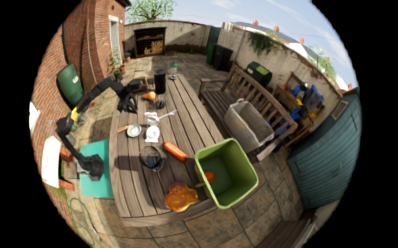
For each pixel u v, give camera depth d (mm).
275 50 1522
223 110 1261
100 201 492
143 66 2799
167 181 411
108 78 240
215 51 3137
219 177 460
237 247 358
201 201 370
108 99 1595
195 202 362
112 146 445
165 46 3884
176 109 741
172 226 605
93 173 305
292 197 790
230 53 2805
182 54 4241
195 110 751
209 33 3623
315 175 574
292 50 1066
